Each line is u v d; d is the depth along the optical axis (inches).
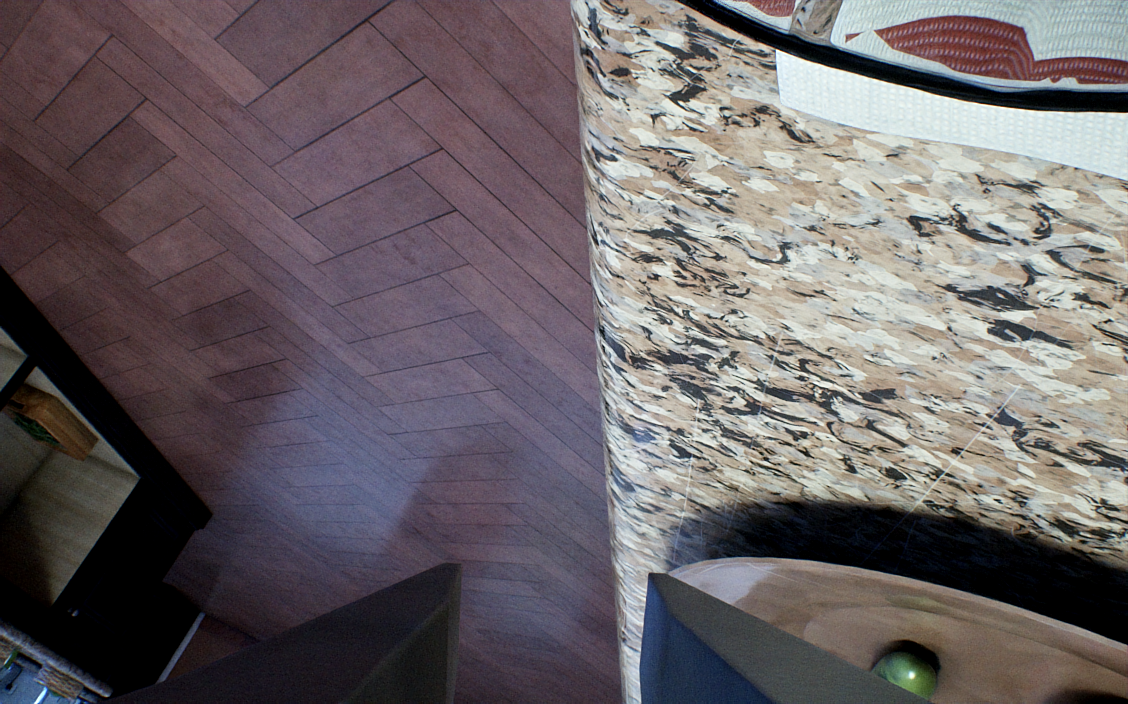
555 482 123.52
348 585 218.34
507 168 77.86
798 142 8.99
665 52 8.81
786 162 9.24
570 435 111.09
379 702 2.67
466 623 200.33
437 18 68.03
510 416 113.81
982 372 10.41
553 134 72.42
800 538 15.25
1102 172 7.82
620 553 19.27
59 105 100.57
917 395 11.19
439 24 68.41
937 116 8.06
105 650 202.35
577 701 213.53
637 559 18.85
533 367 102.08
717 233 10.44
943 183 8.66
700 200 10.15
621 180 10.45
